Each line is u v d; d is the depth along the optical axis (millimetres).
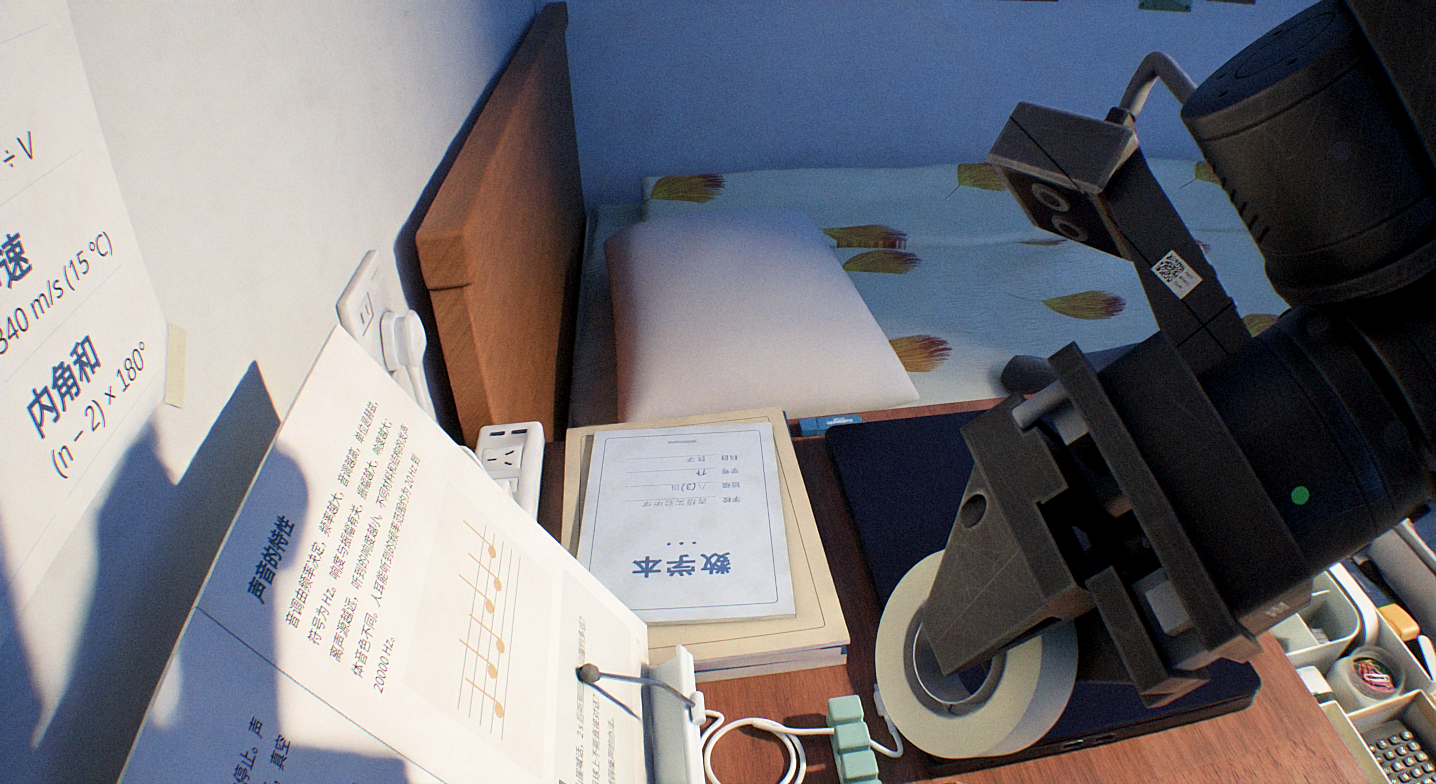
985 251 1533
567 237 1502
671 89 1806
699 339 1084
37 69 237
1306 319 177
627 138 1853
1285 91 144
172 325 329
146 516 299
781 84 1826
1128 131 227
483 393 739
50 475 241
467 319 700
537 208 1142
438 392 773
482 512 433
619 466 684
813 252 1267
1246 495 158
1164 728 485
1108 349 1207
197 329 353
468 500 427
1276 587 151
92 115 272
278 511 302
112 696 260
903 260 1511
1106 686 493
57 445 247
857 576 613
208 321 364
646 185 1733
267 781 235
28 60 232
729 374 1051
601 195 1916
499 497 456
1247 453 172
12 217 227
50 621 233
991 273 1457
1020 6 1777
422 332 621
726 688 536
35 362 238
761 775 482
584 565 593
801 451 737
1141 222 223
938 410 778
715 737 502
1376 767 502
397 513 369
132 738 267
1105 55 1852
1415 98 131
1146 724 476
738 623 550
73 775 229
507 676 378
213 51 371
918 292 1407
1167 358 176
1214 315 203
